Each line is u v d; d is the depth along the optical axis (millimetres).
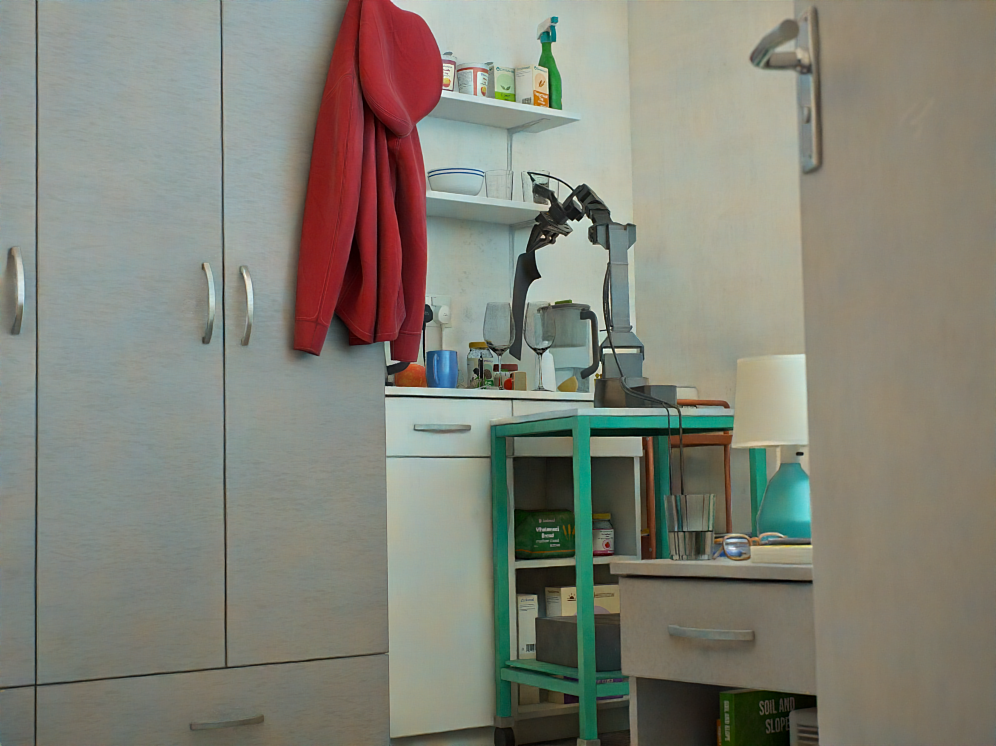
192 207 3330
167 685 3220
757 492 3706
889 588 1382
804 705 2593
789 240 4422
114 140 3235
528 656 4169
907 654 1341
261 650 3354
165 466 3251
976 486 1195
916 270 1310
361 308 3457
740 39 4586
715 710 2602
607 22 4895
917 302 1308
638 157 4891
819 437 1571
